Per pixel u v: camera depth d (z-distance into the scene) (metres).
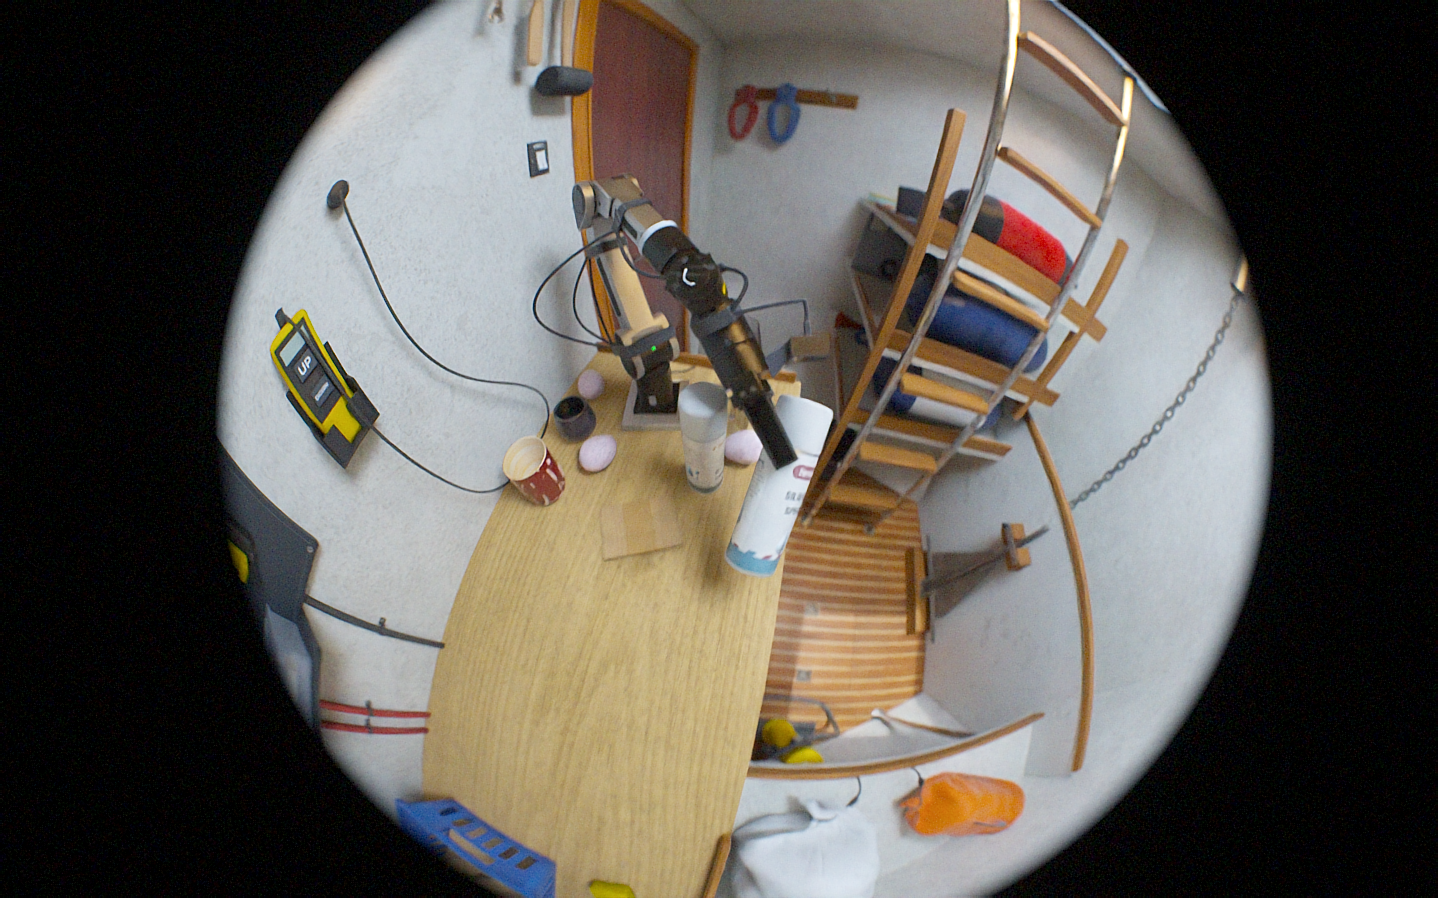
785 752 0.495
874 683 0.879
